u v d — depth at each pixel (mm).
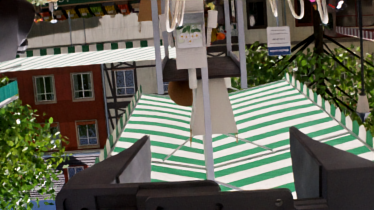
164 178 3908
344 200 203
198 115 2921
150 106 6420
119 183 203
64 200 202
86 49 16293
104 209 198
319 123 4716
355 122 4083
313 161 219
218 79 2935
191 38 2408
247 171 3999
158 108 6350
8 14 514
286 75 7083
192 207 187
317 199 193
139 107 6289
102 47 16288
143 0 4162
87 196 200
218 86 2933
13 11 521
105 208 198
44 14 17074
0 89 8728
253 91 7034
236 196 185
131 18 19515
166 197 186
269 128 4968
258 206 185
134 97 6416
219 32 2941
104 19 19508
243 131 5110
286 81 6998
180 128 5484
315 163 215
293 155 264
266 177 3741
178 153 4629
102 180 208
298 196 257
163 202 187
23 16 533
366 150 3714
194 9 2411
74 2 16909
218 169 4243
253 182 3718
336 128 4437
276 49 14362
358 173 200
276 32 14281
